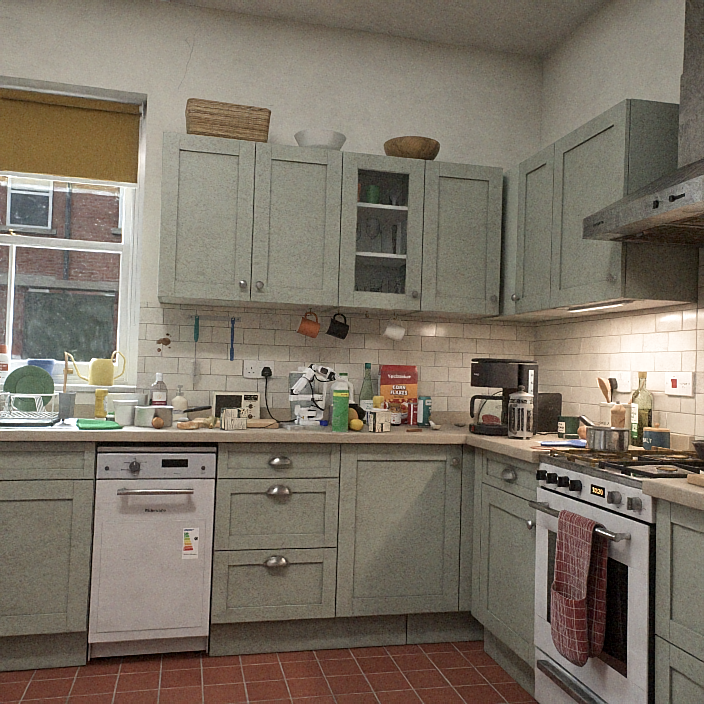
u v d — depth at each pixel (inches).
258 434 110.29
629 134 100.49
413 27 139.86
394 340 135.15
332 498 114.39
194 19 134.50
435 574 118.48
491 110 148.10
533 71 150.45
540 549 94.39
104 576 106.15
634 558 75.10
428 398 130.10
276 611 112.00
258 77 137.06
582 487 85.66
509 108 149.05
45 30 128.47
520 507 101.97
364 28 140.86
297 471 113.17
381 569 116.36
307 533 113.66
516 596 102.94
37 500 104.62
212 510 110.01
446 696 101.12
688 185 77.85
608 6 128.19
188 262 121.35
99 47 130.50
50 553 104.90
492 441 108.42
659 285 100.96
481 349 146.28
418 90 144.50
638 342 114.93
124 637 106.74
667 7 112.29
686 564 69.11
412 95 144.18
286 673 106.83
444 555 118.57
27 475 104.09
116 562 106.57
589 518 83.44
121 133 136.07
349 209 127.72
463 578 119.26
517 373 119.54
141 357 130.79
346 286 127.32
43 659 106.35
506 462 106.84
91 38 130.22
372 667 109.93
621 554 77.28
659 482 70.68
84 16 130.03
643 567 73.63
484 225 134.03
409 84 144.08
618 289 100.06
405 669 109.65
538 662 91.67
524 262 128.88
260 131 126.30
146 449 108.23
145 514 107.73
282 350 136.79
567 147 115.27
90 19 130.25
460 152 146.35
